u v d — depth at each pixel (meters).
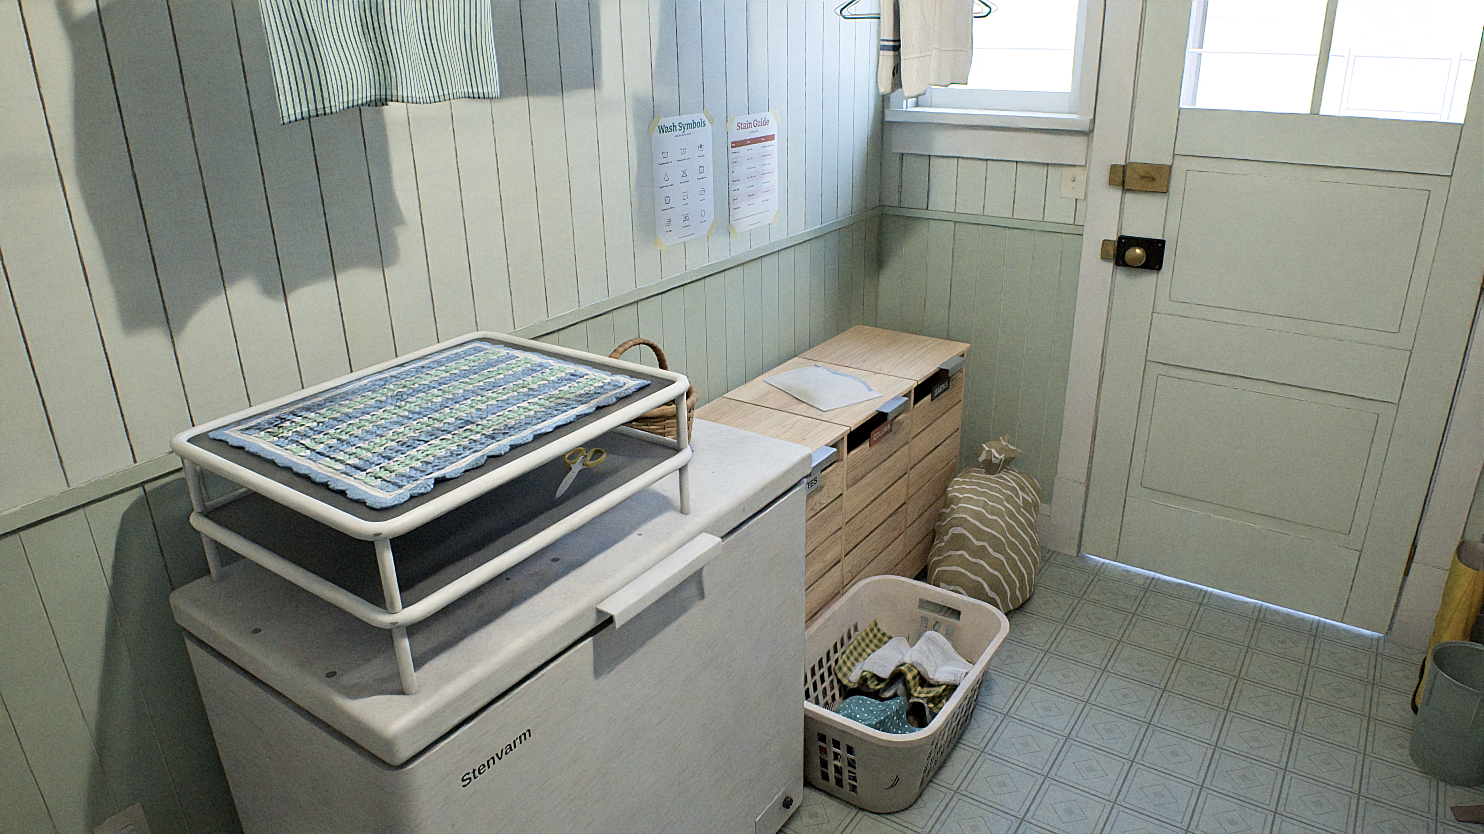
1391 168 2.170
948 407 2.747
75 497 1.227
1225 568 2.703
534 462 1.153
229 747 1.341
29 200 1.124
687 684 1.517
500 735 1.178
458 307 1.710
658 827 1.532
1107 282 2.640
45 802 1.270
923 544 2.805
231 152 1.319
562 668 1.252
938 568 2.648
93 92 1.157
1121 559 2.879
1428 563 2.387
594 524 1.448
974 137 2.725
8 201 1.105
